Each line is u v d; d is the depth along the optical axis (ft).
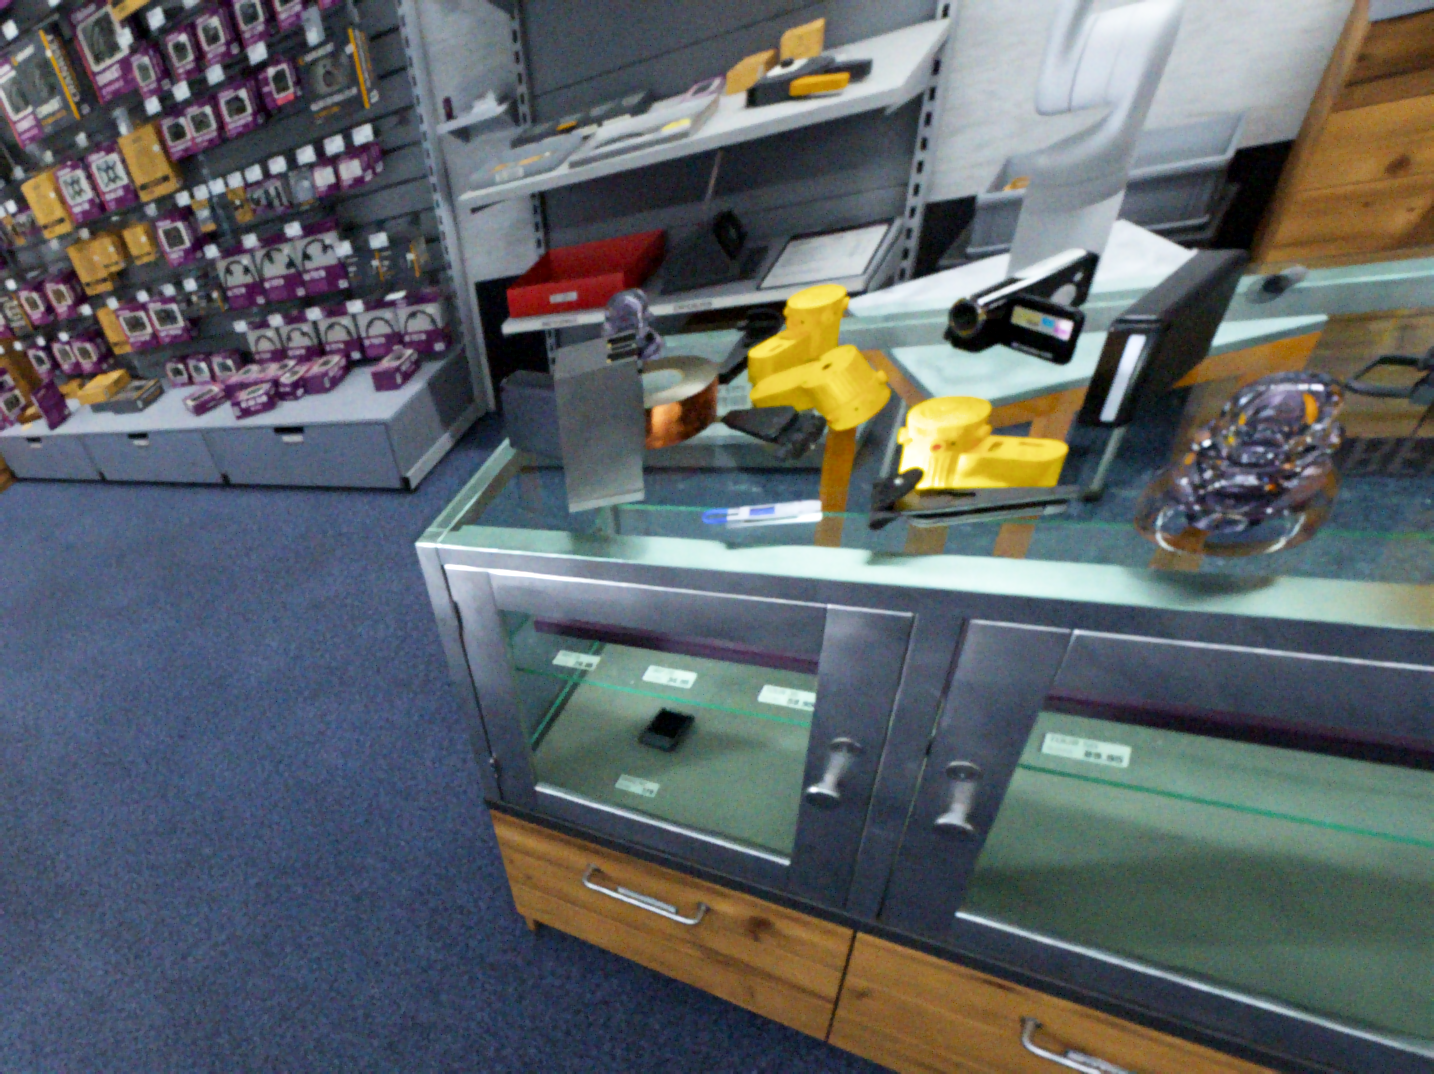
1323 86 4.729
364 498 10.047
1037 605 1.912
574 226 8.080
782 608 2.345
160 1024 5.747
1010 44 5.596
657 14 6.548
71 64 9.802
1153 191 5.020
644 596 2.625
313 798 6.729
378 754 6.792
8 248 13.802
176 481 12.627
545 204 8.101
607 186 7.648
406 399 9.152
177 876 6.713
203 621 9.480
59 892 7.147
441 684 7.094
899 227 6.415
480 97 7.532
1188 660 1.809
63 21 9.916
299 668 8.084
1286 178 4.918
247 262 10.263
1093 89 2.919
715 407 2.823
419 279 9.427
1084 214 3.153
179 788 7.504
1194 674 1.821
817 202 6.771
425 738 6.707
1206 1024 2.474
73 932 6.731
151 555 11.327
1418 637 1.540
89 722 8.912
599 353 2.480
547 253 8.270
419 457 9.605
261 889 6.257
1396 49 3.956
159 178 10.035
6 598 12.286
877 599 2.142
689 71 6.679
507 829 4.263
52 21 9.876
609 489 2.690
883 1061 3.646
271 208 9.358
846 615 2.238
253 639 8.788
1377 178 4.250
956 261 5.838
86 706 9.173
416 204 8.806
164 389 13.191
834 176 6.586
